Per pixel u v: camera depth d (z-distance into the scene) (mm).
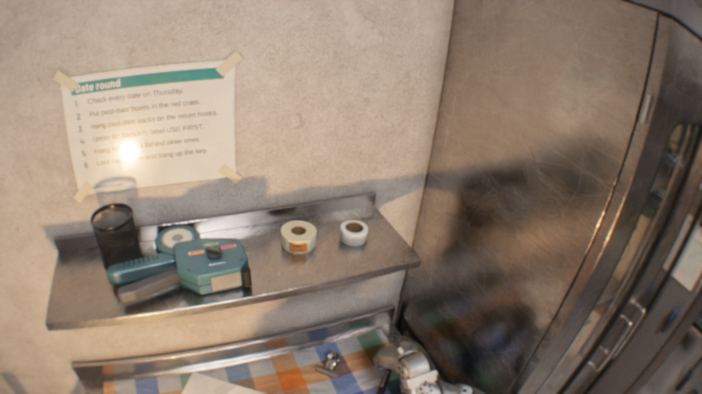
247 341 938
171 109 623
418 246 989
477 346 801
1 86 461
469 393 676
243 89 663
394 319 1155
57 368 750
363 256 733
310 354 992
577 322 619
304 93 713
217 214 755
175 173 678
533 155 620
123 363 803
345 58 712
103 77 546
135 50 553
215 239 665
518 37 605
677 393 1591
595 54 472
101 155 602
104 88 555
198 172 697
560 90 546
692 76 432
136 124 608
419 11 722
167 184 683
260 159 739
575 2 481
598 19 452
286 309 952
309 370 944
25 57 465
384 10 695
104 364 783
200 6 566
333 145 789
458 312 858
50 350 719
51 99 520
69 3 465
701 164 648
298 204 813
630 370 1397
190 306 578
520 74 618
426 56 777
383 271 710
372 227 817
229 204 756
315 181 812
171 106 621
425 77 800
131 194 661
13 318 639
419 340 1029
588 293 567
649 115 408
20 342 671
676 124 461
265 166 750
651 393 1657
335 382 918
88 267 611
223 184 731
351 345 1031
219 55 618
